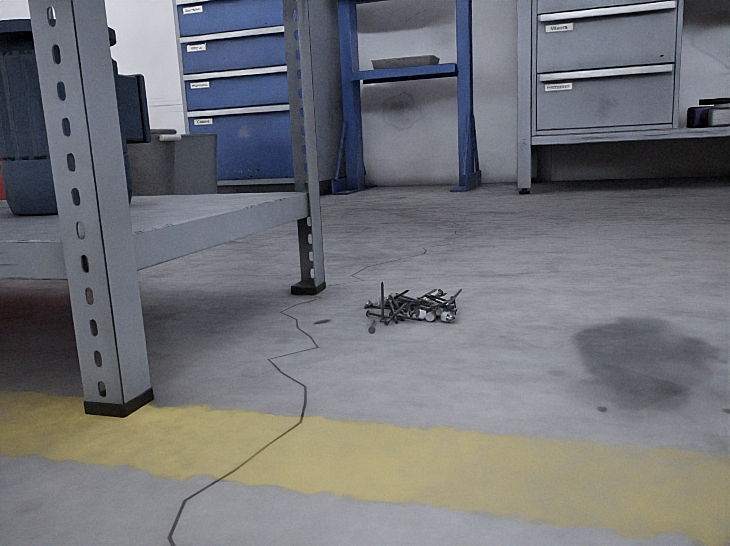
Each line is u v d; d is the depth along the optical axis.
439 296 0.781
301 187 0.894
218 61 2.628
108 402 0.499
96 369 0.496
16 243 0.500
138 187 2.012
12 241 0.501
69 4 0.438
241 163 2.690
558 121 2.180
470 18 2.643
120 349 0.491
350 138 2.804
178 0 2.594
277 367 0.594
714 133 2.047
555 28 2.122
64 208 0.474
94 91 0.460
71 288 0.487
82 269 0.481
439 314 0.716
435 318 0.724
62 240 0.480
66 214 0.474
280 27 2.489
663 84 2.062
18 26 0.662
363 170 2.910
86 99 0.453
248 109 2.599
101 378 0.496
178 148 2.331
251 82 2.603
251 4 2.536
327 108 2.743
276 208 0.766
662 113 2.080
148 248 0.530
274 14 2.516
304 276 0.920
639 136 2.114
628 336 0.633
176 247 0.569
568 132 2.177
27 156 0.696
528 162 2.232
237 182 2.713
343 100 2.779
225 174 2.723
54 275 0.495
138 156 1.986
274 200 0.764
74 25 0.442
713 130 2.046
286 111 2.583
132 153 1.977
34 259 0.498
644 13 2.038
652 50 2.052
